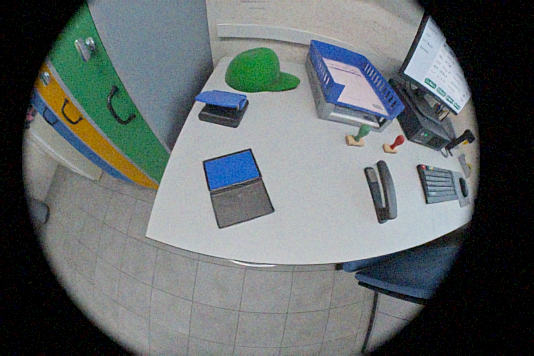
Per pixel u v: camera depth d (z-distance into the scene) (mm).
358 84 422
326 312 625
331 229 267
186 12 320
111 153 541
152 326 511
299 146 364
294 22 454
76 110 288
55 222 718
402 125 424
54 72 148
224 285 746
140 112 299
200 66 538
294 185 315
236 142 365
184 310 628
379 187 283
